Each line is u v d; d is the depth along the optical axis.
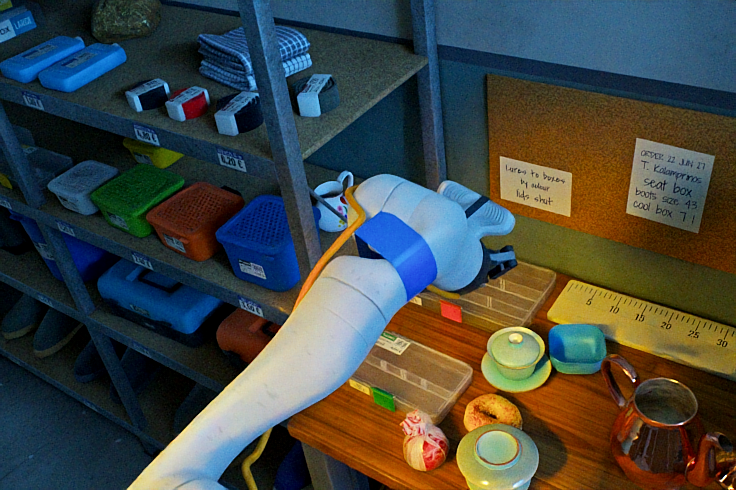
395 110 1.622
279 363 0.591
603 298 1.514
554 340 1.434
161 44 1.649
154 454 2.432
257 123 1.301
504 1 1.331
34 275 2.241
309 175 1.831
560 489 1.207
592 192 1.443
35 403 2.675
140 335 1.982
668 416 1.241
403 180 0.682
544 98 1.387
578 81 1.337
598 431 1.284
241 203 1.624
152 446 2.422
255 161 1.237
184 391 2.472
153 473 0.550
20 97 1.574
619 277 1.530
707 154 1.268
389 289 0.628
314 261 1.322
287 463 2.101
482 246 0.845
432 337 1.502
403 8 1.462
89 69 1.521
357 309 0.612
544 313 1.518
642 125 1.306
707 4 1.142
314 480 1.479
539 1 1.294
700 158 1.279
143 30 1.670
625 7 1.215
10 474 2.442
